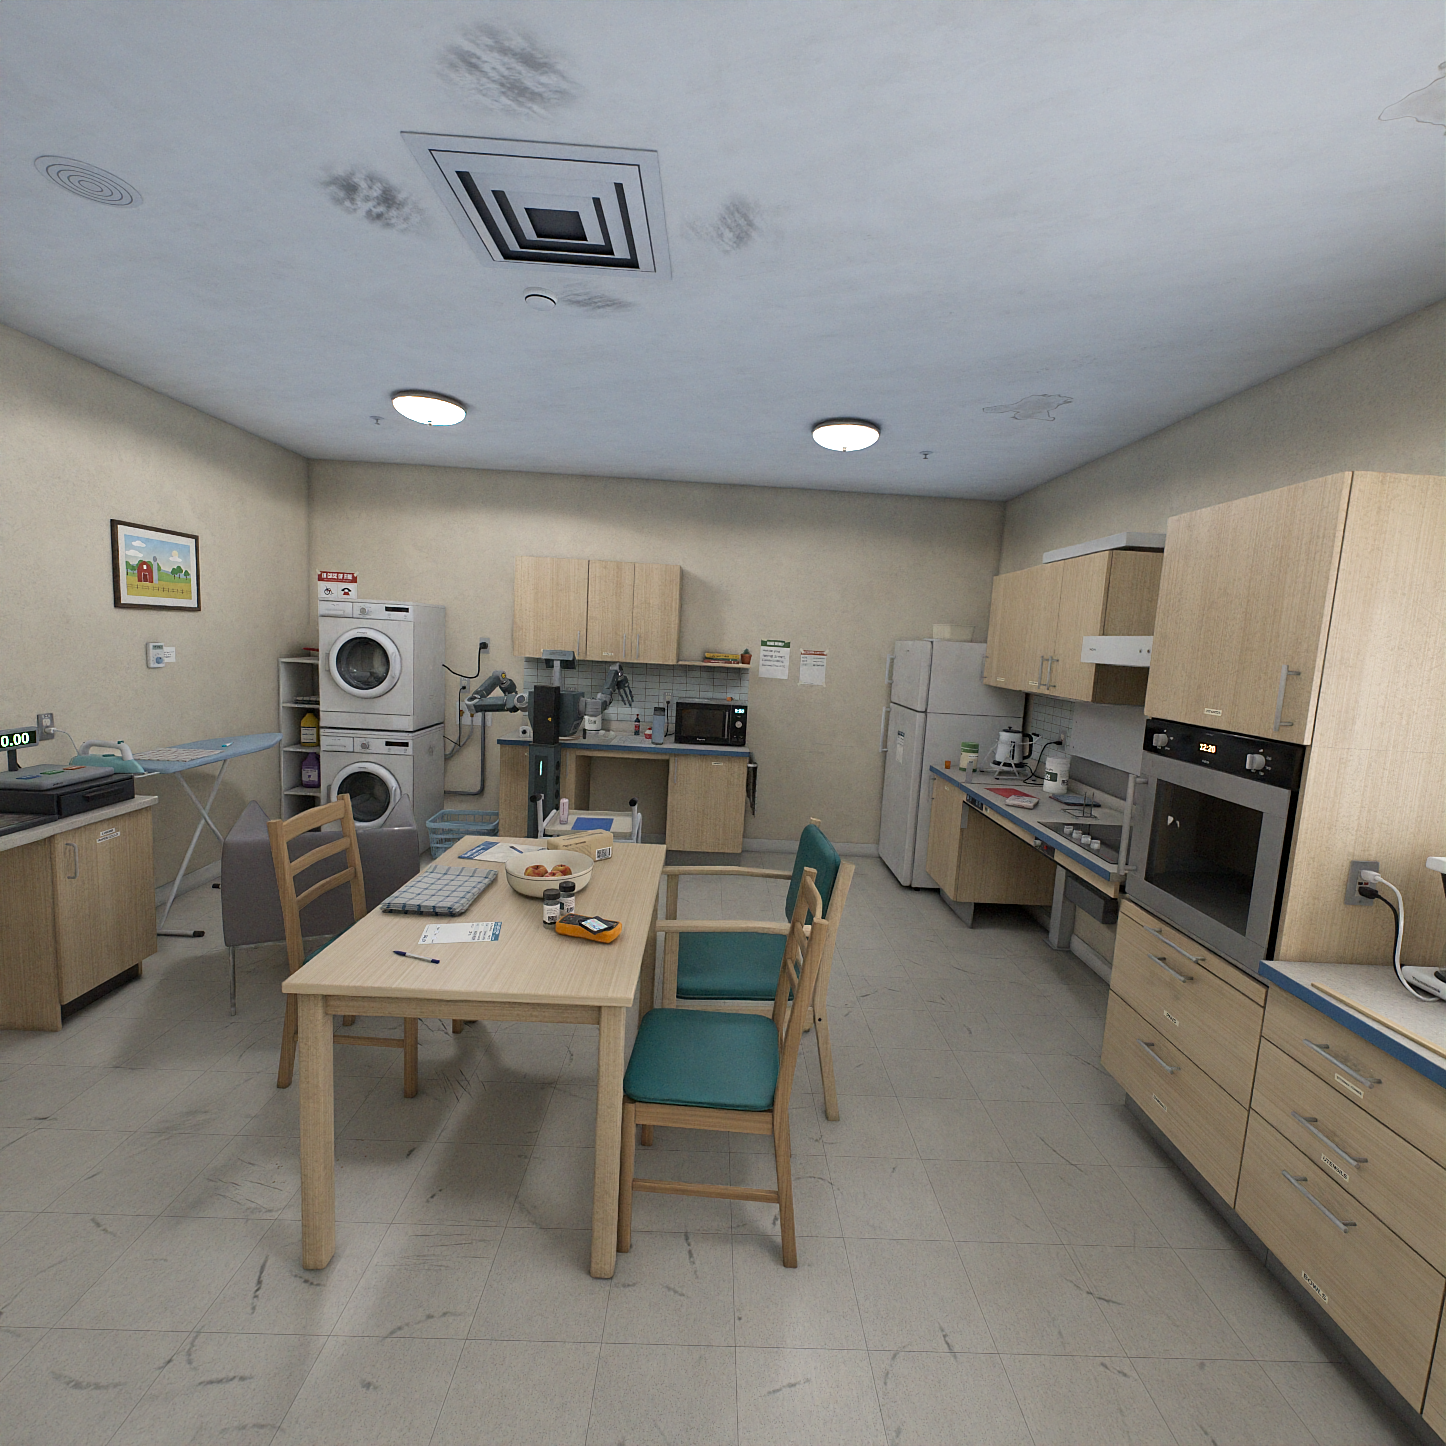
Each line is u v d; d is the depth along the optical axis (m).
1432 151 1.475
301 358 3.035
